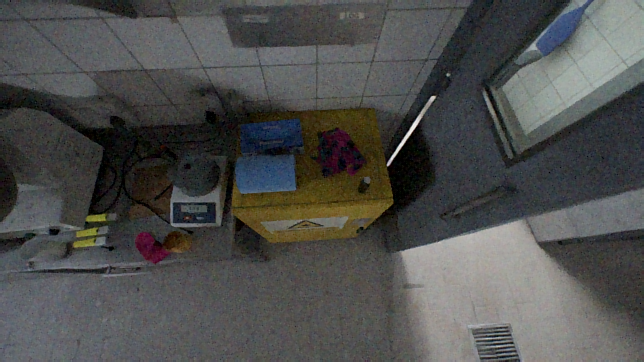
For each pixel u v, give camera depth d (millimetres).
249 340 1460
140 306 1524
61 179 852
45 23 633
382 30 718
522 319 1528
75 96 876
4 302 1521
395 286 1595
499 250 1701
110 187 1000
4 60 724
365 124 1013
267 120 1014
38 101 886
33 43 681
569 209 1485
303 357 1429
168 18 643
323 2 632
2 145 723
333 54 785
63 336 1453
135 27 659
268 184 786
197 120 1053
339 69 844
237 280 1595
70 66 759
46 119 825
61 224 836
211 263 1636
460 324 1512
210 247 914
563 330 1507
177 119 1038
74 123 1015
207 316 1508
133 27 659
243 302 1543
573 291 1600
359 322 1507
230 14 640
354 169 918
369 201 876
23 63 738
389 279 1612
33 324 1475
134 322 1488
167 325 1485
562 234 1539
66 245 899
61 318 1491
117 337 1455
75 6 601
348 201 875
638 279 1637
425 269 1642
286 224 1092
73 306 1518
